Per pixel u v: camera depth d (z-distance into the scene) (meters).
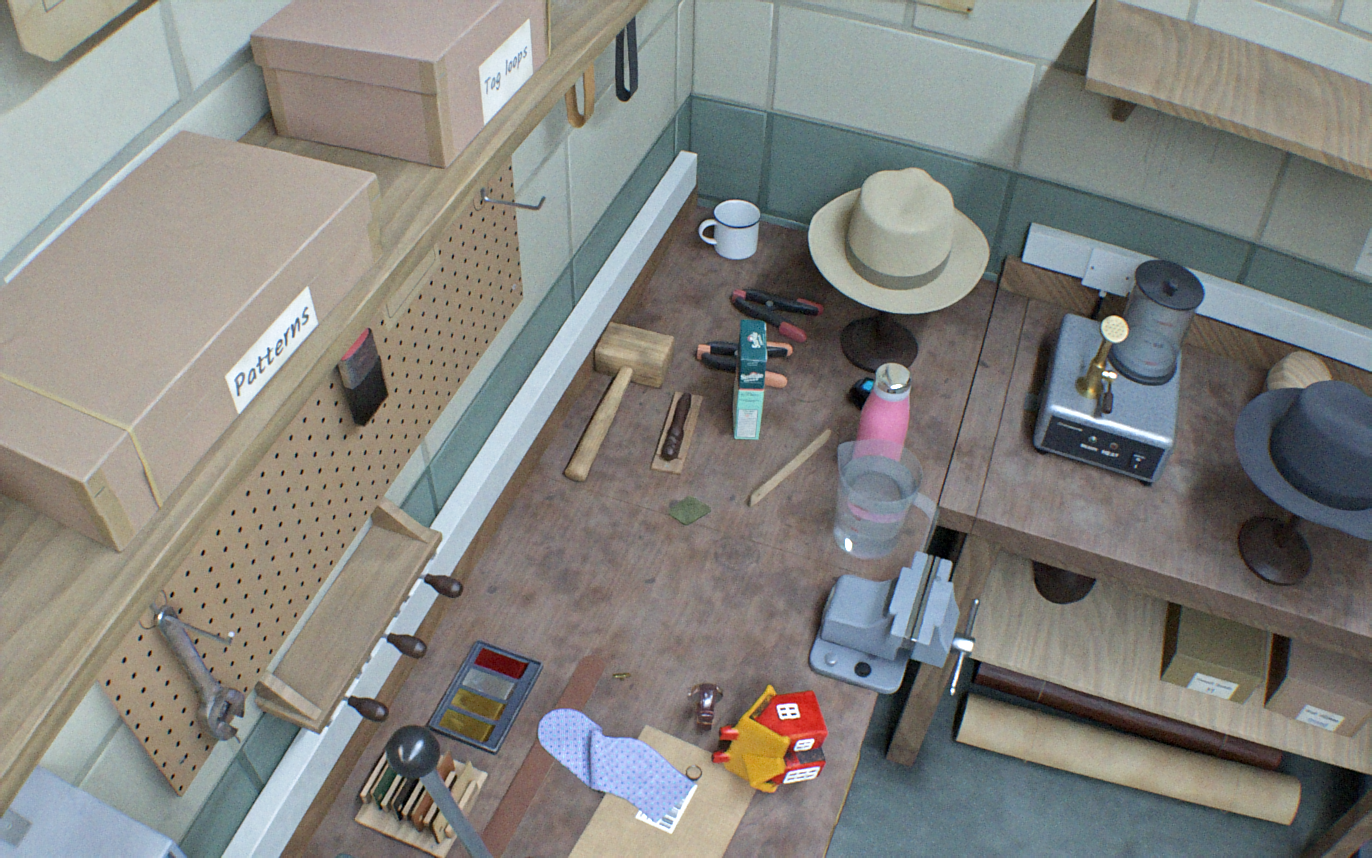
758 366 1.742
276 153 0.793
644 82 1.853
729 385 1.947
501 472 1.664
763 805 1.452
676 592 1.673
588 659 1.596
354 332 0.790
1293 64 1.538
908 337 1.995
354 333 0.790
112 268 0.713
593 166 1.751
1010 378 1.957
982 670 2.494
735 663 1.594
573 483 1.810
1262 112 1.430
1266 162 1.716
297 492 1.163
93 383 0.643
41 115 0.719
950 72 1.862
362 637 1.288
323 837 1.423
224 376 0.692
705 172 2.218
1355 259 1.753
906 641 1.474
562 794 1.466
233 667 1.132
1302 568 1.652
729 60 2.018
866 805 2.371
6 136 0.695
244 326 0.690
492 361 1.608
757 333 1.771
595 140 1.727
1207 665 1.984
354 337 0.792
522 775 1.480
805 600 1.661
